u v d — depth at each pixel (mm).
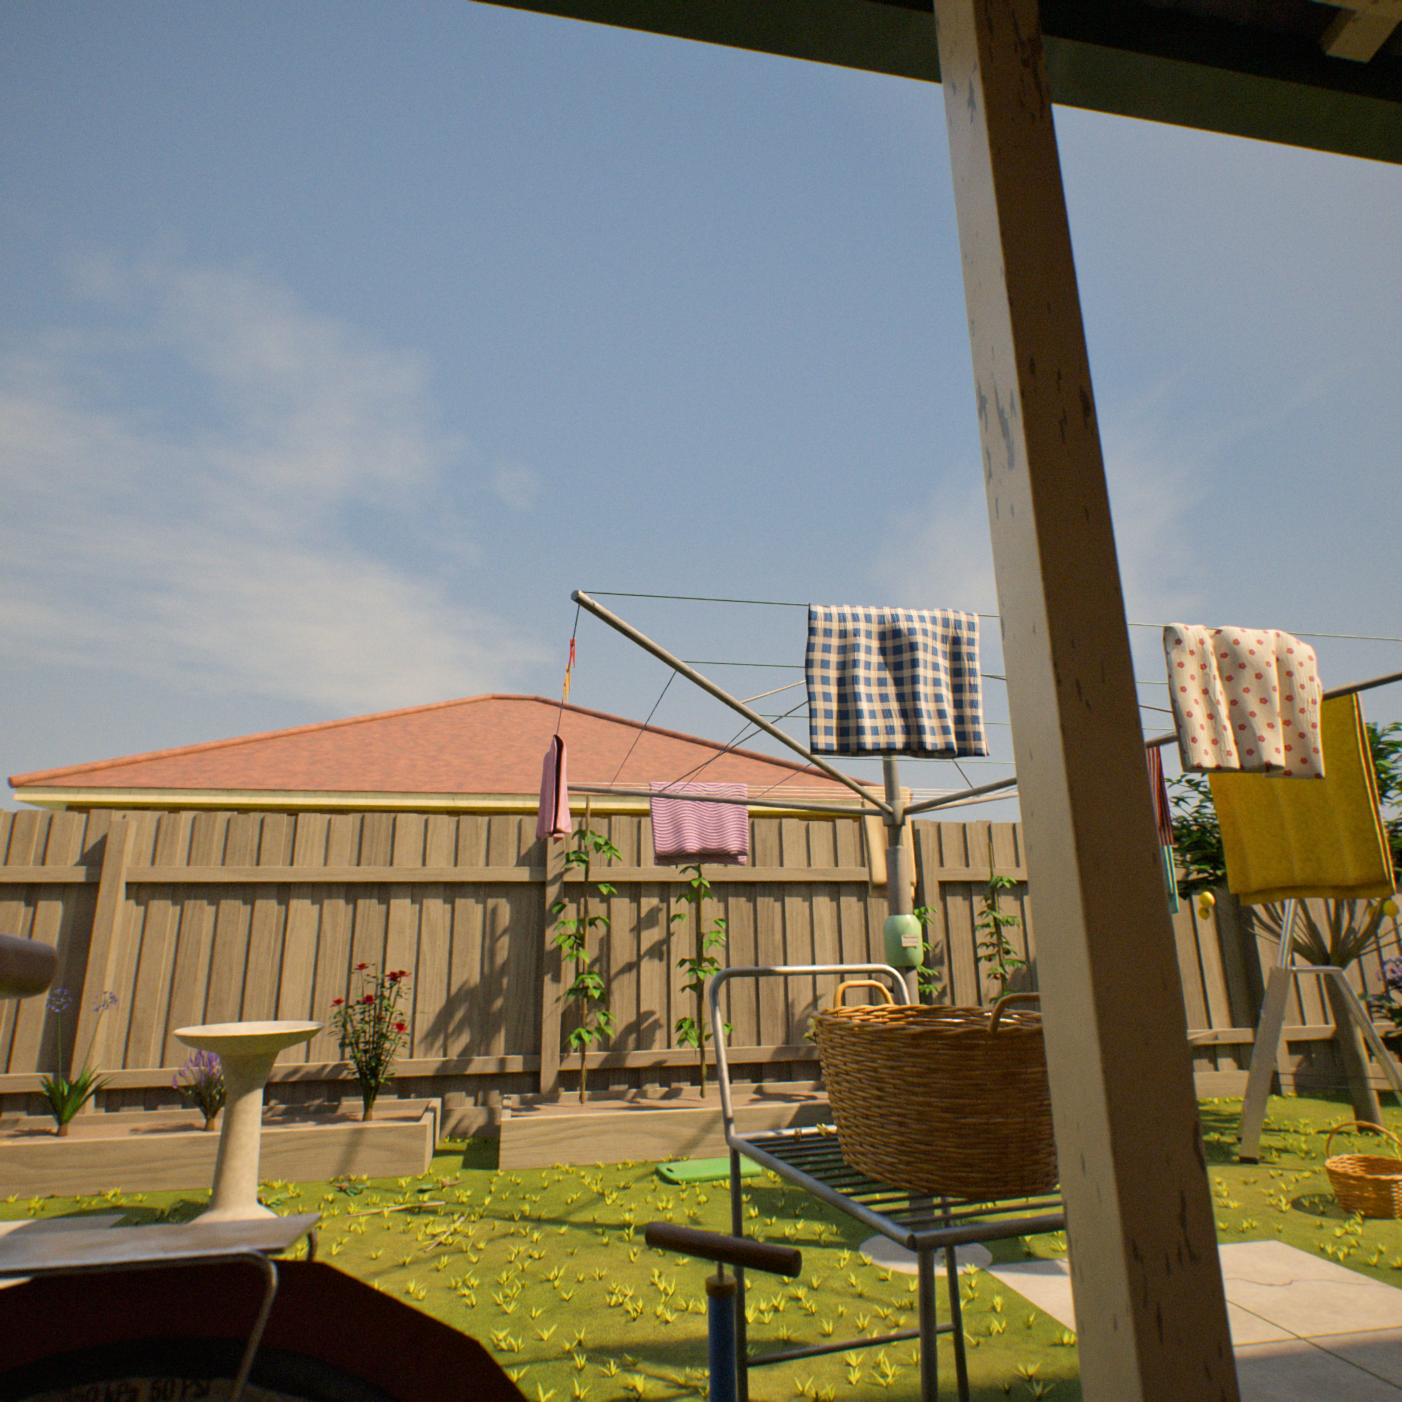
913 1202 2733
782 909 5041
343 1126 3726
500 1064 4512
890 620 1934
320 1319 654
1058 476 924
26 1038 4191
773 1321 2241
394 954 4587
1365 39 1432
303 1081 4373
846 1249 2753
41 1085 4122
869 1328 2193
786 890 5061
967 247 1072
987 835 5394
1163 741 2631
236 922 4486
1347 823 2597
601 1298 2401
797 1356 1654
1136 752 857
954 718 1929
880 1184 3476
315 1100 4351
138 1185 3514
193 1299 644
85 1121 4068
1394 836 4521
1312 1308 2269
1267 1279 2464
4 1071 4152
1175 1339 724
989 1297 2371
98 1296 635
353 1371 646
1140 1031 786
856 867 5135
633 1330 2201
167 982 4371
